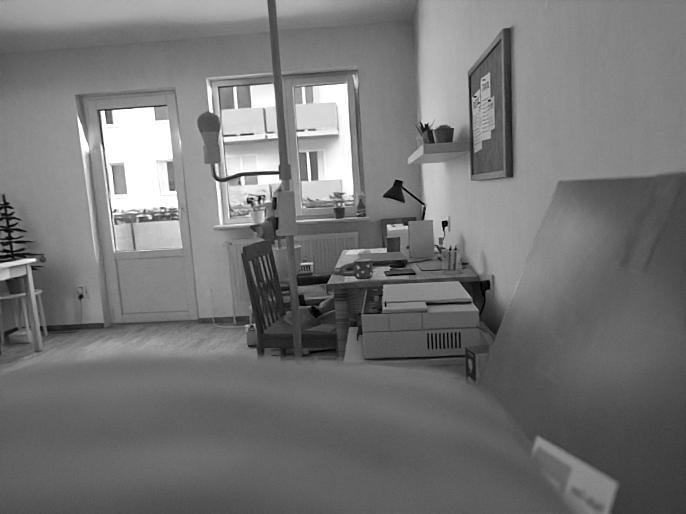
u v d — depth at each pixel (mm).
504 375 685
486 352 1481
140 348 4121
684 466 331
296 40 4448
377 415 156
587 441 446
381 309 1654
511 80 1519
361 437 135
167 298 4961
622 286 476
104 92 4617
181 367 180
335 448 126
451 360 1625
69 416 135
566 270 608
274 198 1415
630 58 832
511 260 1628
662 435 359
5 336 4782
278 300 2909
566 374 522
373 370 220
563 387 519
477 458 146
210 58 4507
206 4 3733
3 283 4813
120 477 104
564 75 1112
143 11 3791
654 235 452
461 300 1703
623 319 456
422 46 3780
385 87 4462
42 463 110
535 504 127
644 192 495
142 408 138
